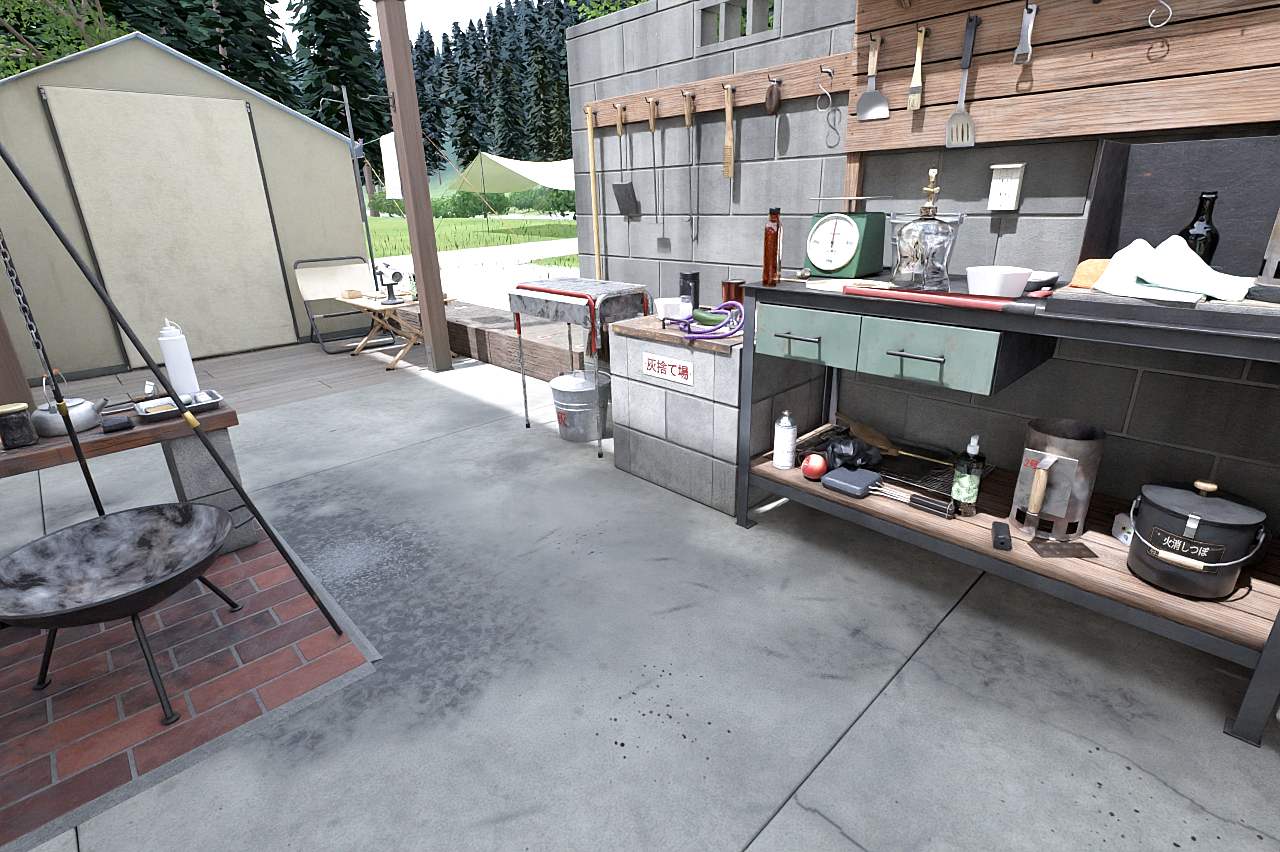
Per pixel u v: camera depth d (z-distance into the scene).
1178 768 1.176
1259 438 1.525
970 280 1.492
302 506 2.292
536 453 2.716
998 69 1.653
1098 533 1.566
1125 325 1.187
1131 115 1.486
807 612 1.640
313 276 4.698
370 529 2.118
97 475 2.609
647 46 2.563
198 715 1.346
